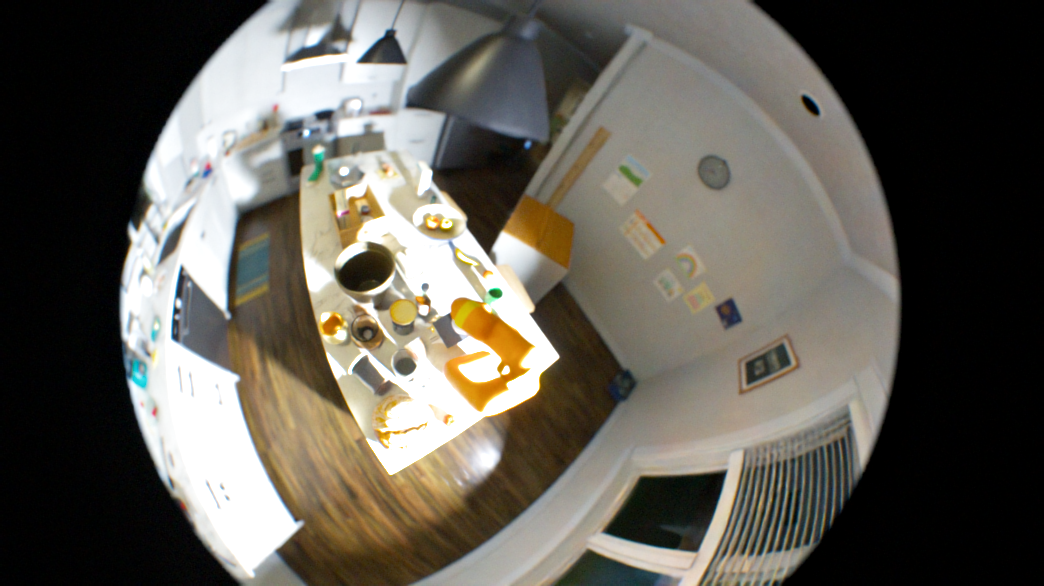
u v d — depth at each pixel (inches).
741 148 31.47
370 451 45.91
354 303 32.14
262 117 29.95
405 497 42.84
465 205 111.65
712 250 54.90
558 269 70.73
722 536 10.12
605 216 82.19
